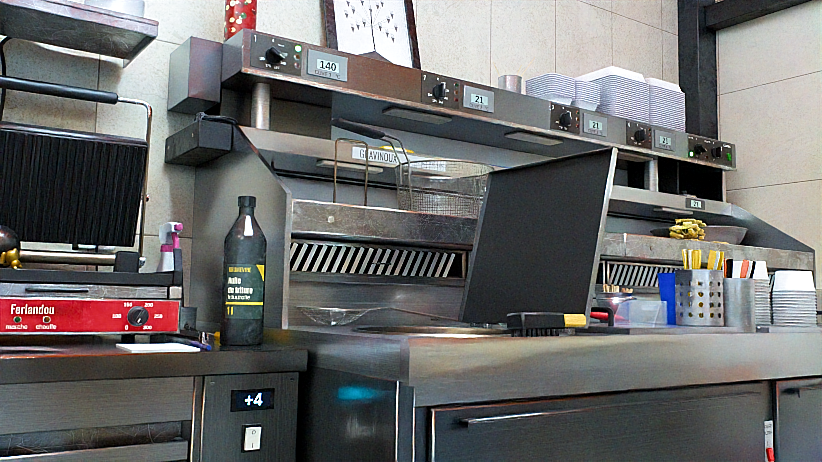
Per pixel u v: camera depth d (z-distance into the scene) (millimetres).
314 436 1294
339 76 1847
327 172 2060
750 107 3013
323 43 2176
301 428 1336
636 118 2558
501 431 1185
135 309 1331
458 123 2175
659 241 2112
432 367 1096
